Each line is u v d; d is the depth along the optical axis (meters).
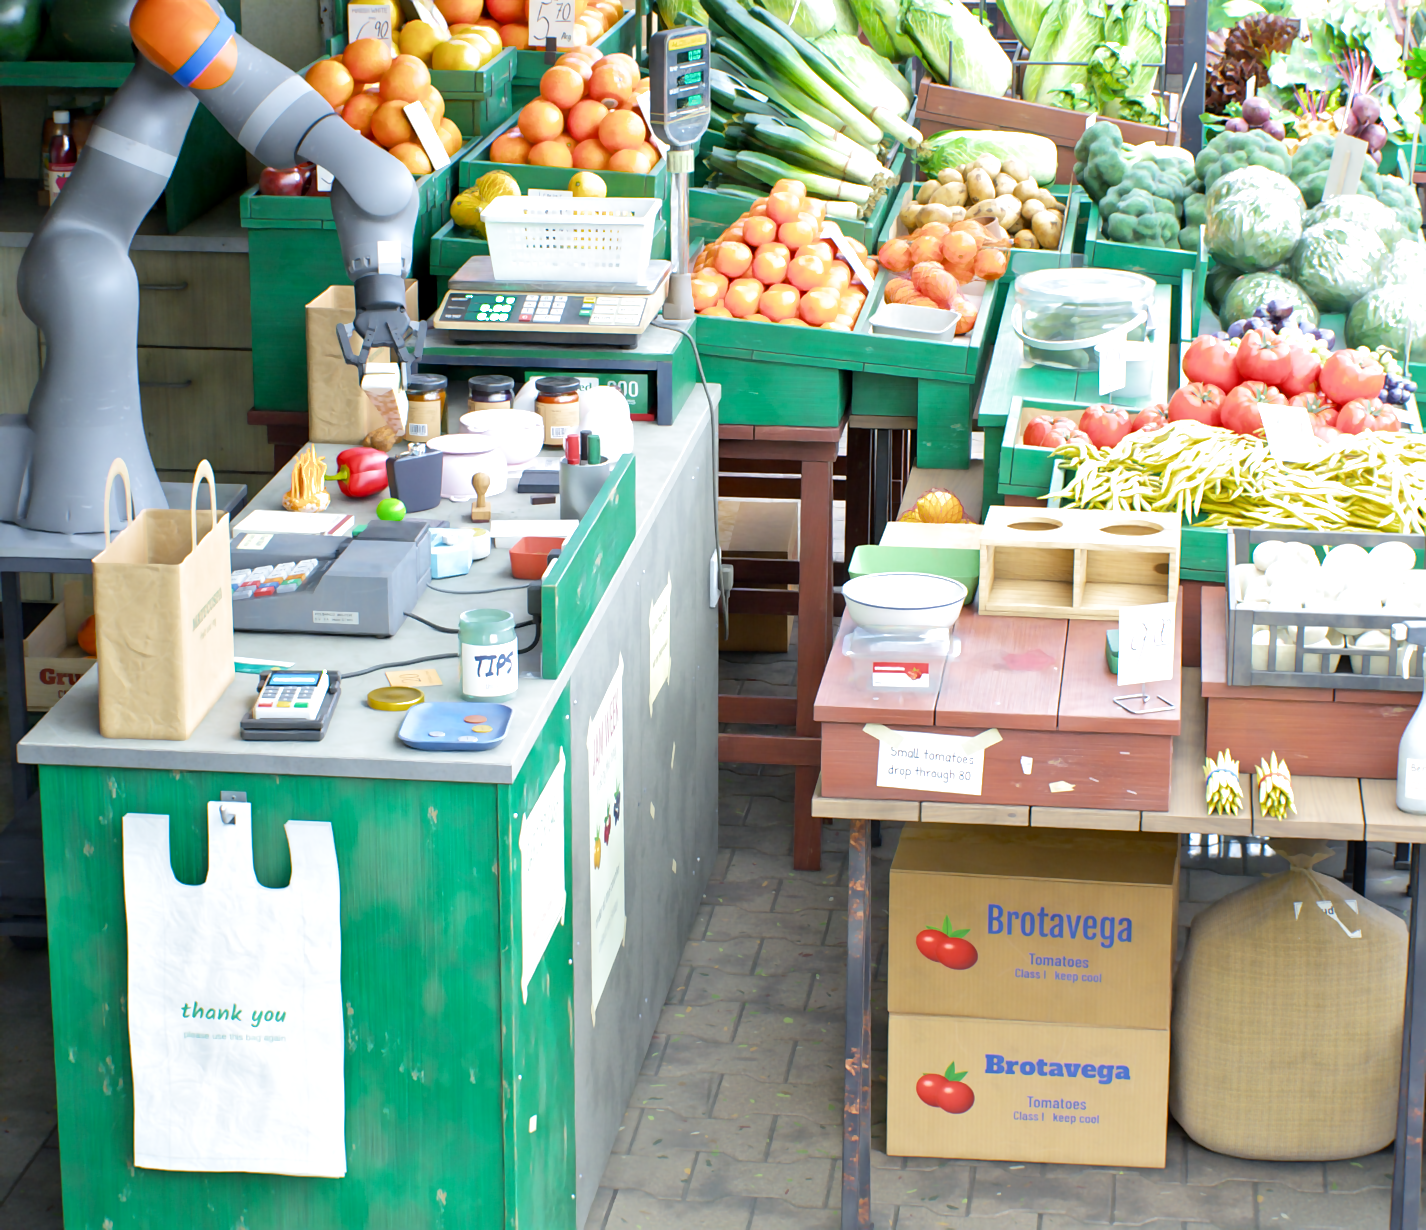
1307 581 4.764
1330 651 4.631
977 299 6.747
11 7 7.269
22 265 5.548
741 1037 5.733
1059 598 5.014
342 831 4.379
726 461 8.350
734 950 6.084
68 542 5.510
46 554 5.484
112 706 4.390
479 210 6.304
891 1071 5.281
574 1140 4.917
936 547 5.329
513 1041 4.421
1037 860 5.241
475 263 6.110
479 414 5.684
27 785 6.002
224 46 5.448
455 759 4.327
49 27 7.474
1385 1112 5.261
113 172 5.494
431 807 4.356
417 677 4.625
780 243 6.437
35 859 5.690
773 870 6.441
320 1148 4.457
